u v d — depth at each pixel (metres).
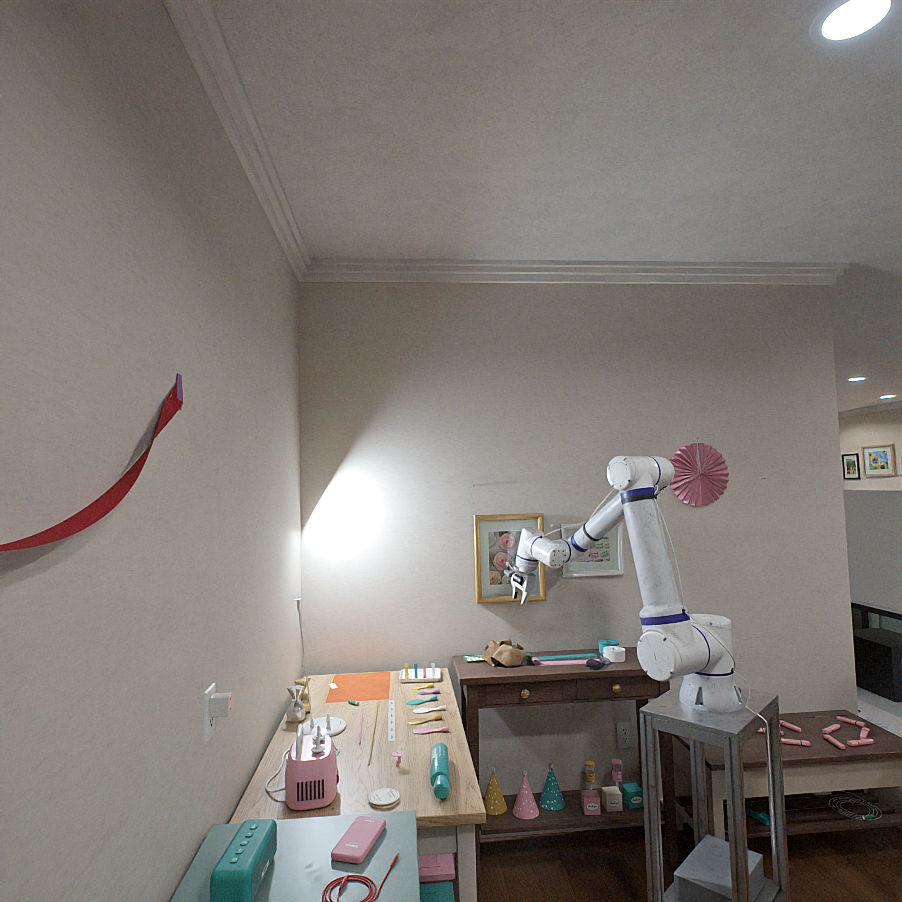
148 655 1.033
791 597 2.808
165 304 1.140
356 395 2.690
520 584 2.563
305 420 2.662
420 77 1.502
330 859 1.168
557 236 2.484
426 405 2.715
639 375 2.815
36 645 0.718
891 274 3.054
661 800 2.677
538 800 2.526
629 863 2.402
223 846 1.219
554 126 1.722
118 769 0.917
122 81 0.977
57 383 0.773
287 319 2.408
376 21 1.319
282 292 2.314
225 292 1.542
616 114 1.673
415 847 1.200
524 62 1.458
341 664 2.606
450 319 2.752
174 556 1.160
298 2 1.262
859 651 3.698
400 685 2.371
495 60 1.449
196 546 1.286
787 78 1.541
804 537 2.834
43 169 0.752
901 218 2.394
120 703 0.928
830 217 2.369
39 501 0.730
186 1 1.193
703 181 2.059
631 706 2.707
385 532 2.661
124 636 0.945
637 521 2.005
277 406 2.176
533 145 1.815
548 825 2.342
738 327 2.875
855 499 3.346
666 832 2.393
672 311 2.851
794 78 1.541
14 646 0.677
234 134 1.582
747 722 1.850
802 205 2.259
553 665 2.453
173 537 1.157
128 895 0.942
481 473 2.717
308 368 2.679
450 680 2.418
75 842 0.794
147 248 1.062
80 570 0.820
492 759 2.636
